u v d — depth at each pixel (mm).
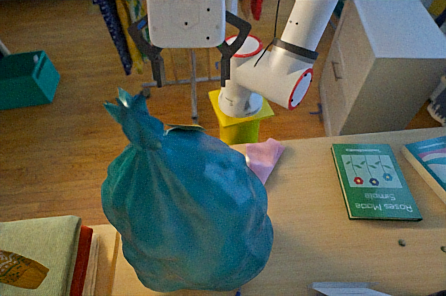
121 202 376
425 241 579
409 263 554
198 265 395
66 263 621
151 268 445
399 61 1246
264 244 464
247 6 1527
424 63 1237
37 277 471
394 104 1439
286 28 654
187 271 405
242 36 361
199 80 2198
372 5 1543
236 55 707
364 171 673
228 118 863
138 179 353
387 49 1276
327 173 699
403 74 1294
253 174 470
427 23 1386
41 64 2497
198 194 353
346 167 684
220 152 394
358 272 550
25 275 450
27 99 2329
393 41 1312
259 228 447
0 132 2202
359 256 569
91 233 733
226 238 385
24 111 2345
